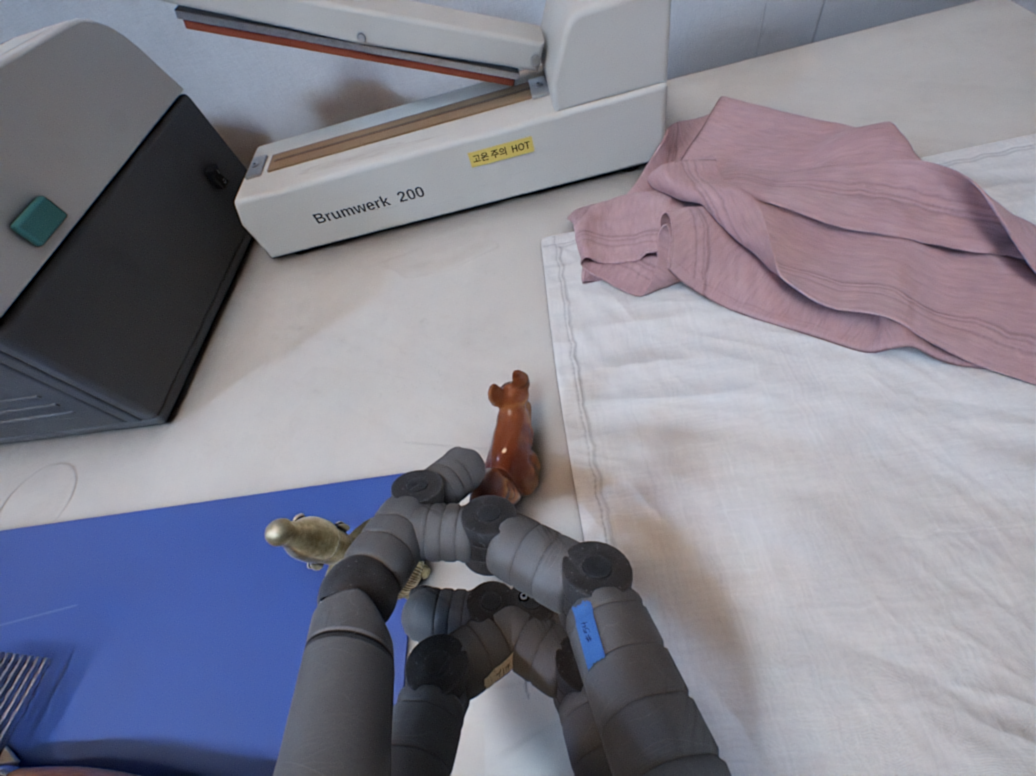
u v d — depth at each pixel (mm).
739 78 365
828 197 250
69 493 283
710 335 242
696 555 187
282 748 78
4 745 196
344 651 90
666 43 263
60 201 246
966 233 226
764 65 368
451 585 203
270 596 216
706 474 204
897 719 149
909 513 179
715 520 193
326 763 73
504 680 180
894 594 166
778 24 376
